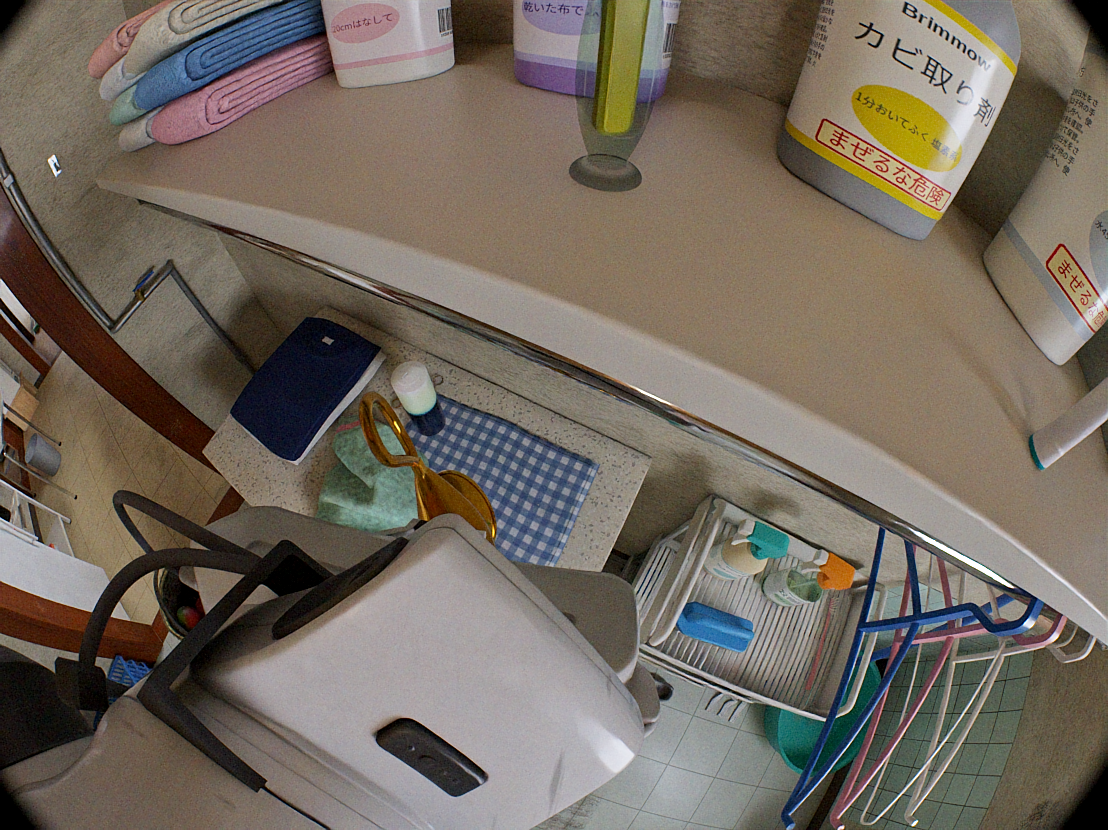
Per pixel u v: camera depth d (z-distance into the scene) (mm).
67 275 431
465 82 168
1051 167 50
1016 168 103
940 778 403
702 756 967
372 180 108
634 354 81
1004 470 62
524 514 615
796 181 122
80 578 819
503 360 659
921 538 126
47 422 1445
